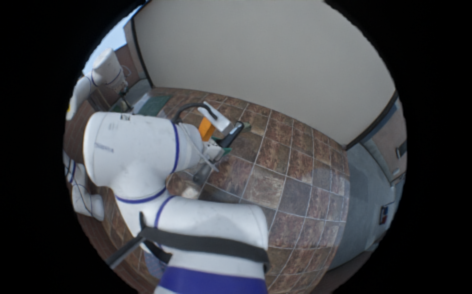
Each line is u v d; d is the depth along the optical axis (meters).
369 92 0.132
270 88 0.469
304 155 0.439
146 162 0.095
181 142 0.142
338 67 0.188
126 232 0.193
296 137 0.488
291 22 0.137
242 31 0.249
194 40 0.322
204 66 0.474
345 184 0.358
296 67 0.313
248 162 0.414
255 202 0.341
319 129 0.517
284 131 0.502
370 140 1.296
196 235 0.070
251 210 0.118
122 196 0.067
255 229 0.090
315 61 0.240
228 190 0.359
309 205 0.327
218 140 0.319
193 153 0.167
